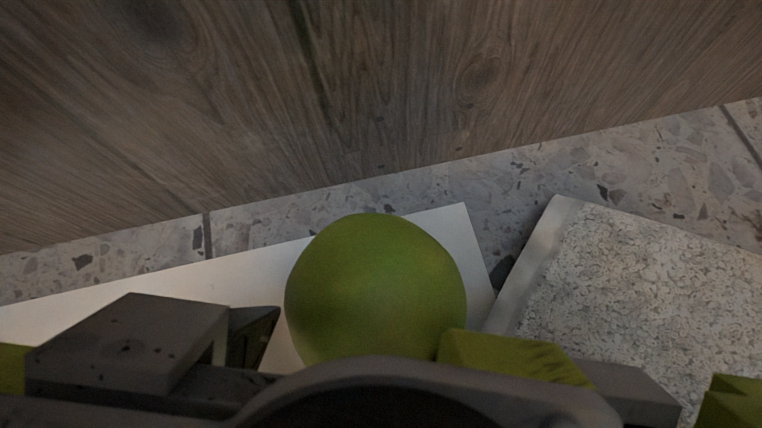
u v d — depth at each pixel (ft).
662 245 0.525
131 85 0.422
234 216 0.709
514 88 0.567
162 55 0.396
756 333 0.465
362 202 0.707
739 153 0.707
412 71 0.491
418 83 0.514
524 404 0.182
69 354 0.214
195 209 0.697
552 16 0.456
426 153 0.685
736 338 0.467
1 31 0.341
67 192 0.573
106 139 0.489
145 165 0.553
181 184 0.615
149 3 0.346
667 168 0.703
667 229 0.542
